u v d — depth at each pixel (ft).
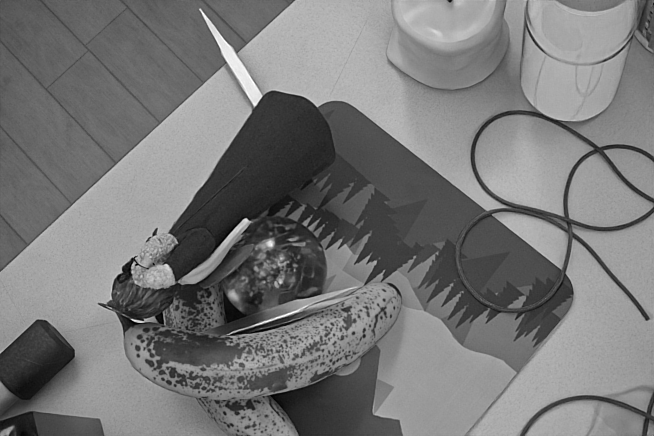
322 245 2.793
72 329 2.813
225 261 2.560
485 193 2.797
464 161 2.819
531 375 2.693
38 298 2.837
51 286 2.841
